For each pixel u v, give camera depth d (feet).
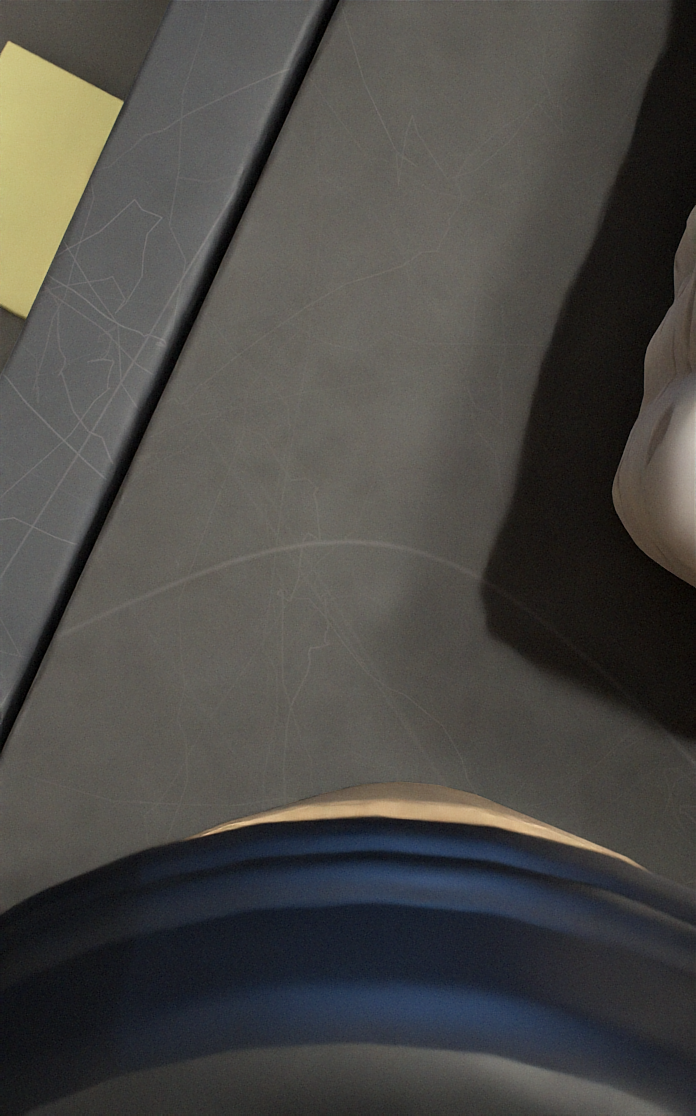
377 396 0.502
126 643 0.504
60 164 1.352
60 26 1.392
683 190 0.499
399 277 0.503
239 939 0.166
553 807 0.493
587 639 0.494
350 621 0.499
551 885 0.177
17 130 1.356
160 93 0.521
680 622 0.493
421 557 0.499
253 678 0.500
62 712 0.504
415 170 0.504
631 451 0.406
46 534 0.517
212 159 0.519
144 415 0.526
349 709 0.498
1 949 0.181
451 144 0.504
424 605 0.498
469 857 0.182
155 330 0.518
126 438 0.519
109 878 0.187
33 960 0.177
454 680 0.496
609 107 0.501
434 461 0.500
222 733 0.500
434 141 0.504
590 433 0.497
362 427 0.502
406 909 0.172
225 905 0.175
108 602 0.505
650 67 0.501
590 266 0.499
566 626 0.495
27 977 0.175
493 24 0.505
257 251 0.507
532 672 0.495
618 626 0.494
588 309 0.499
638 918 0.174
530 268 0.501
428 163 0.504
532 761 0.494
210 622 0.502
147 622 0.503
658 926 0.174
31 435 0.519
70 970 0.172
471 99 0.504
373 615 0.499
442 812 0.256
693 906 0.183
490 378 0.500
